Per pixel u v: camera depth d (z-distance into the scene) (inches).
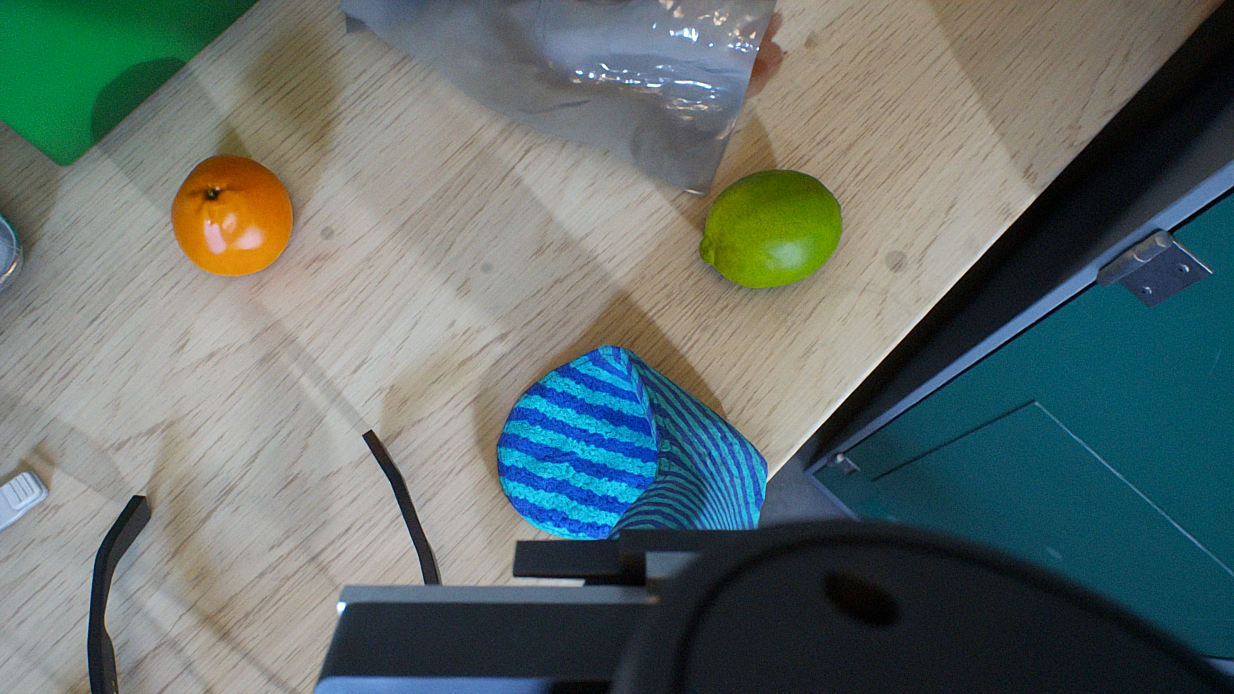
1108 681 3.38
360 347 21.70
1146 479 26.53
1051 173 22.37
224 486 21.13
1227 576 27.09
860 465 45.07
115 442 21.33
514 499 20.73
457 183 22.43
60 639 20.55
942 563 3.70
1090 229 27.02
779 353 21.62
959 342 33.77
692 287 21.92
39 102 20.57
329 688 6.64
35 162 22.59
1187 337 20.76
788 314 21.78
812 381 21.49
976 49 22.97
